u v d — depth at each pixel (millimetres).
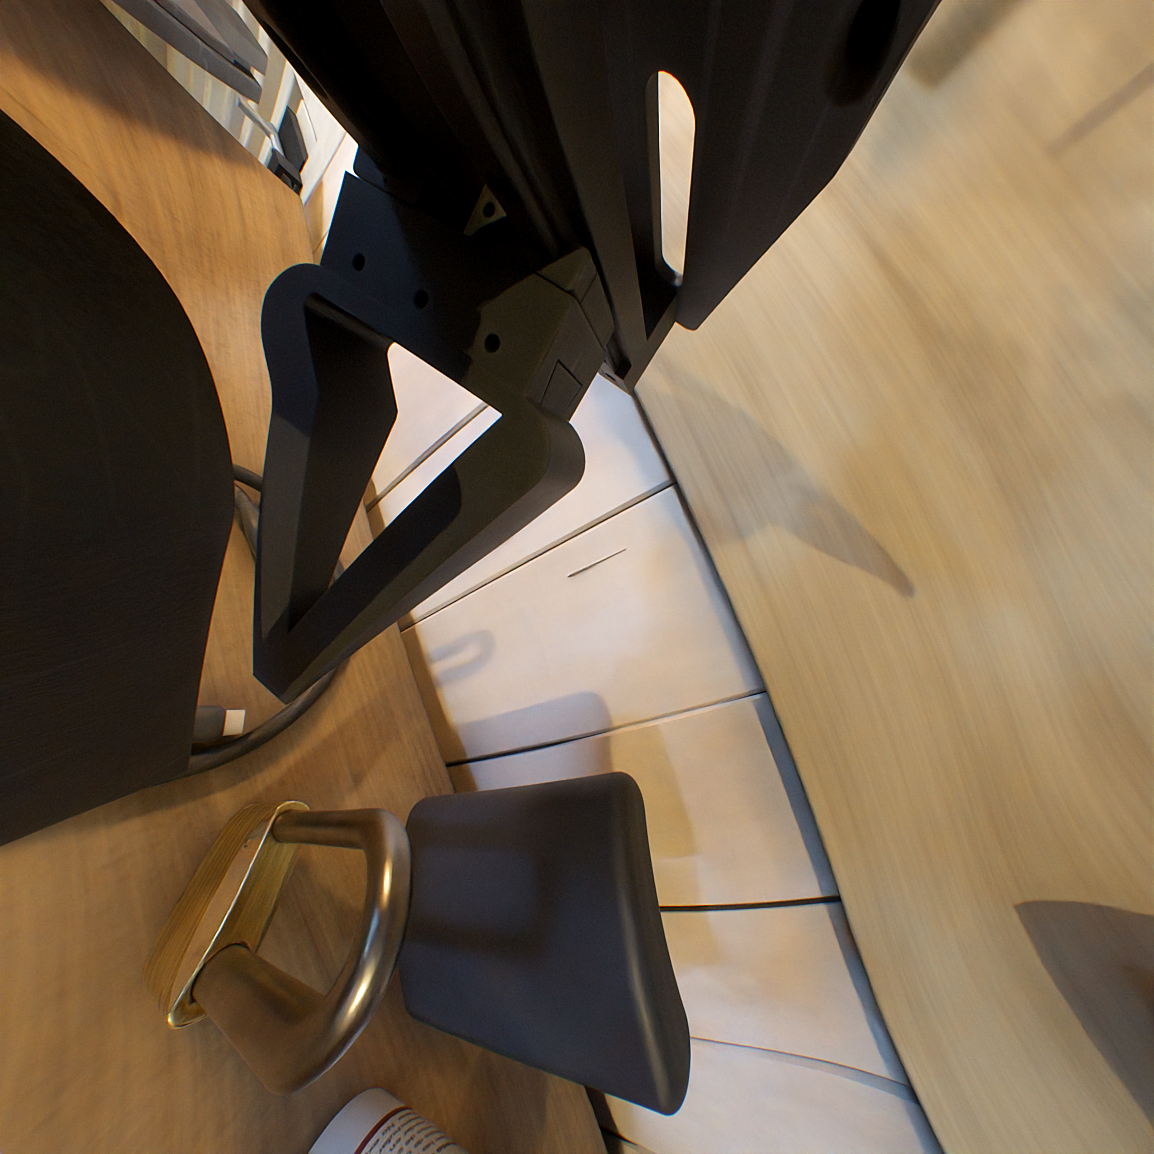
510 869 107
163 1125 75
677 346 131
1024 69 82
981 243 86
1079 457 81
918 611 102
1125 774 80
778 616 122
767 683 124
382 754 166
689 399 131
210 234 170
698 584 151
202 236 166
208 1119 79
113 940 76
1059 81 80
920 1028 102
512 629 195
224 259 173
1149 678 77
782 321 114
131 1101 73
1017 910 90
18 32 140
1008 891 91
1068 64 79
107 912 76
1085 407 79
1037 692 88
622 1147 185
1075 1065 88
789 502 118
